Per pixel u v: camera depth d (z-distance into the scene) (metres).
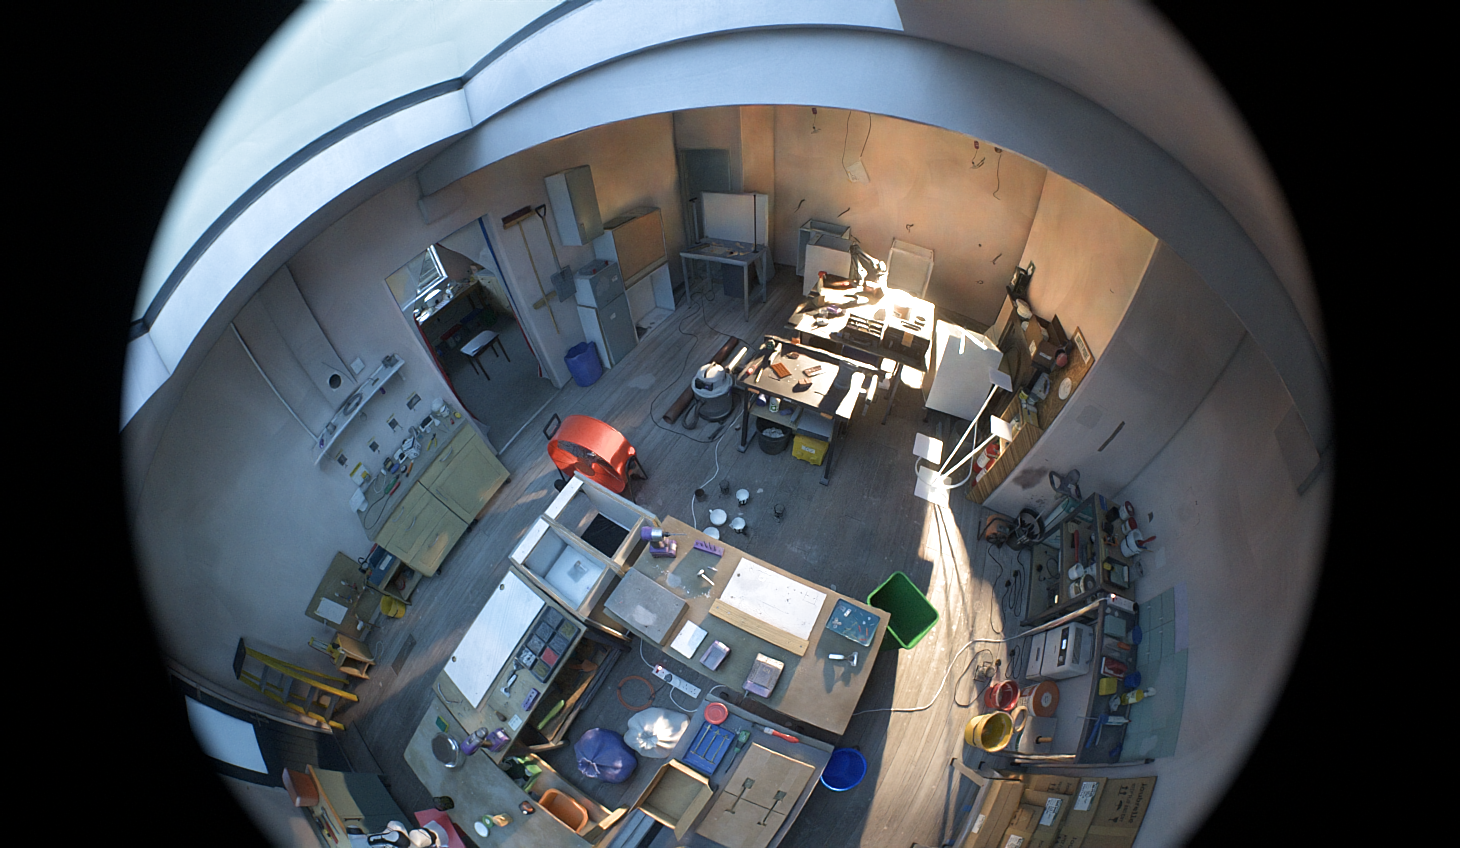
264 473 0.857
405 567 2.126
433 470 1.997
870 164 3.403
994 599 1.989
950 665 1.762
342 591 1.534
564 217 2.554
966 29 0.204
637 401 3.413
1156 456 1.147
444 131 0.769
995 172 2.586
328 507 1.431
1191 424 0.810
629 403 3.406
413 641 1.864
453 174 1.201
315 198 0.415
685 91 0.651
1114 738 0.541
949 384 2.758
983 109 0.387
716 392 2.888
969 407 2.771
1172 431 0.978
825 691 1.176
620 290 3.387
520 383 3.749
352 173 0.512
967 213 3.201
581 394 3.535
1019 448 1.927
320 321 1.107
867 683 1.788
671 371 3.665
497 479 2.622
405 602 1.999
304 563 1.193
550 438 2.299
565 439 2.168
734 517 2.602
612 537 2.036
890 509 2.553
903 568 2.251
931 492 2.604
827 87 0.524
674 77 0.621
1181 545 0.735
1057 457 1.741
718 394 2.891
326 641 1.296
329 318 1.168
